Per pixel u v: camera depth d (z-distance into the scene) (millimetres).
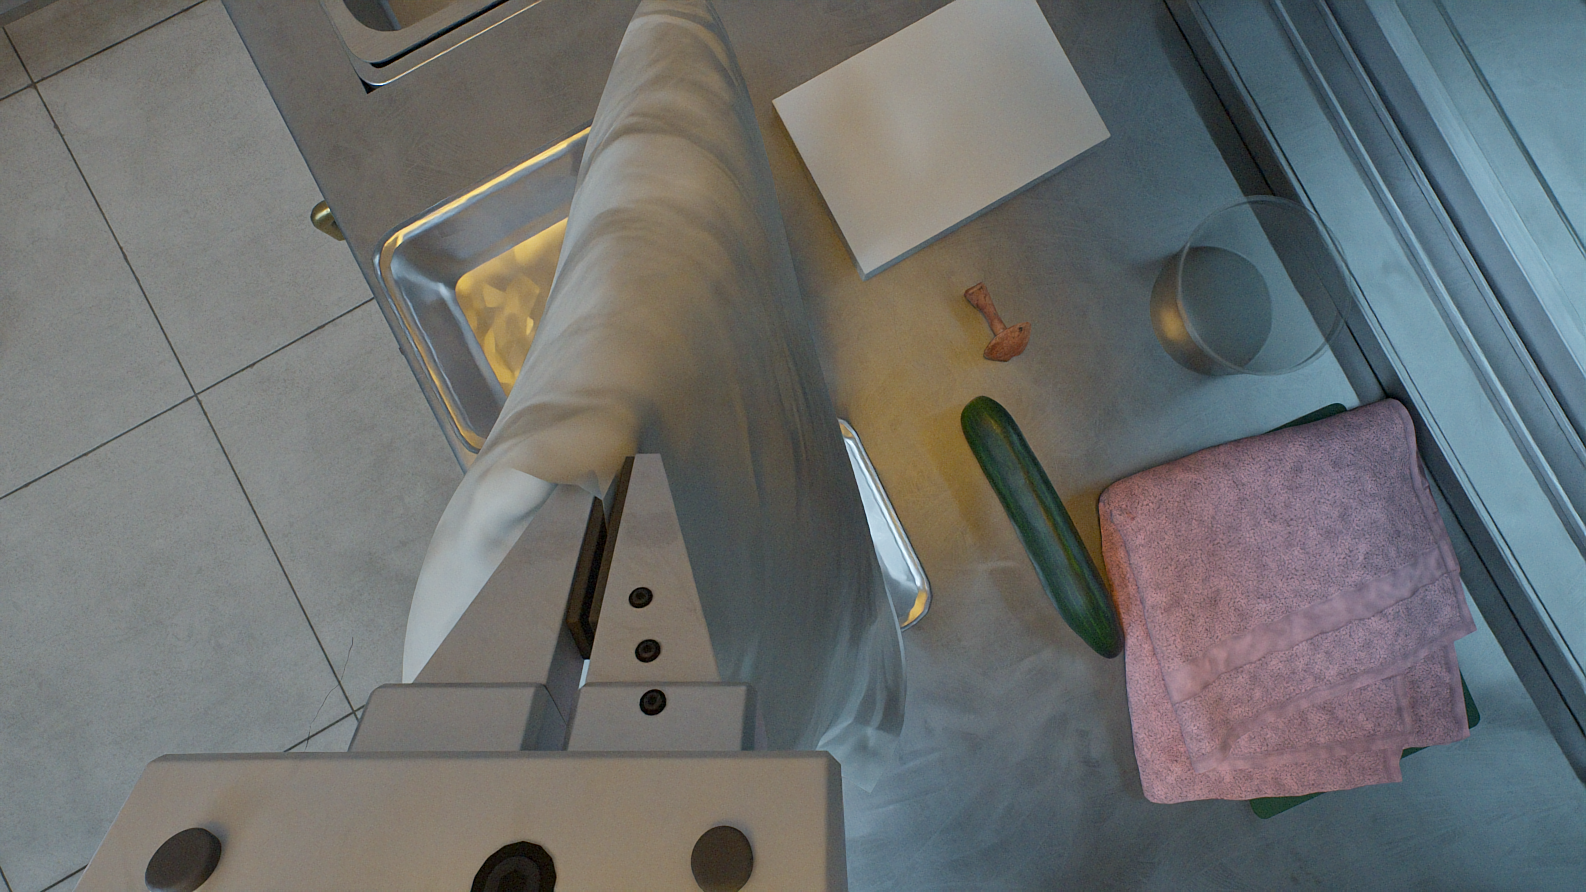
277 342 1515
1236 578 587
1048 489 589
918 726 612
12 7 1527
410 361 620
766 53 639
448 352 528
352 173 627
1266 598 587
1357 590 589
